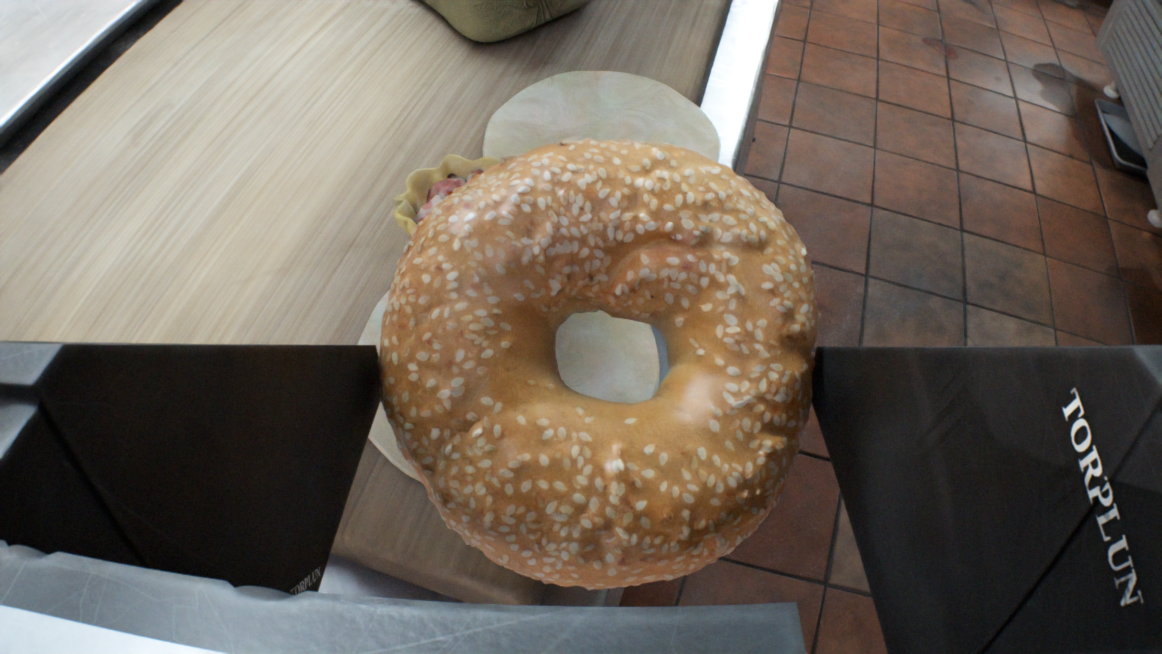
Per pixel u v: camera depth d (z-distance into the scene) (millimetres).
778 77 1717
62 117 277
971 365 75
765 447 123
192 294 209
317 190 236
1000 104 1682
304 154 248
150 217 231
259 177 241
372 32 299
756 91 314
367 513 166
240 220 228
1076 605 52
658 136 246
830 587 965
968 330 1235
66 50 364
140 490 59
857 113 1630
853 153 1537
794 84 1699
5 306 207
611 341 193
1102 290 1290
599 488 117
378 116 260
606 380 186
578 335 194
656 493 118
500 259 127
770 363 125
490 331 126
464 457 122
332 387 114
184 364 69
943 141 1575
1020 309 1262
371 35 297
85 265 218
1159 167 1318
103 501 53
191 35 311
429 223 136
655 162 131
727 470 120
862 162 1519
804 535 1013
